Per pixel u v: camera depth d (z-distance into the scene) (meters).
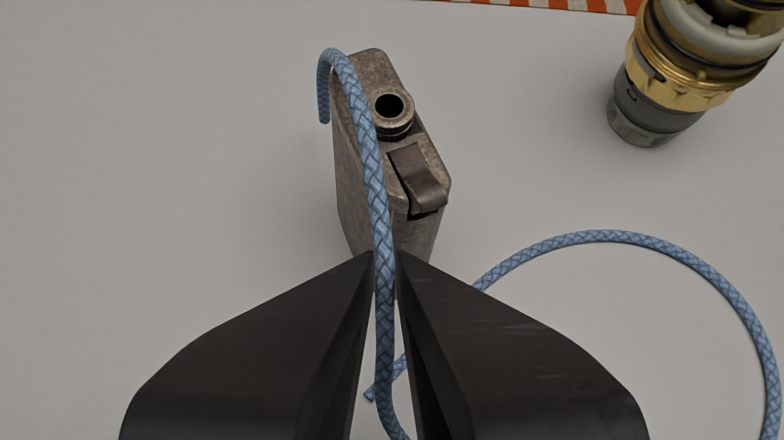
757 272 0.236
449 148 0.253
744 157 0.257
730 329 0.226
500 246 0.236
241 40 0.271
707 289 0.232
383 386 0.150
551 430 0.070
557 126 0.259
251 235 0.234
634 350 0.222
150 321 0.219
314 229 0.236
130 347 0.215
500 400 0.073
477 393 0.074
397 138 0.159
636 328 0.225
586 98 0.266
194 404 0.072
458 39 0.276
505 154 0.253
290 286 0.226
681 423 0.212
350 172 0.175
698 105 0.218
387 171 0.156
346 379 0.118
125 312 0.220
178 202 0.238
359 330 0.127
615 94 0.245
